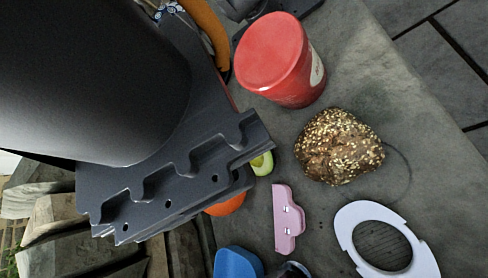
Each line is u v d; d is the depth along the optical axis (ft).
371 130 0.811
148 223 0.213
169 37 0.280
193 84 0.232
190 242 1.334
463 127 2.373
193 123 0.212
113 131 0.166
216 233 1.380
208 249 1.411
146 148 0.206
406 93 0.793
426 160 0.736
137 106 0.169
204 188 0.202
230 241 1.293
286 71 0.700
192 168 0.199
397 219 0.737
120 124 0.166
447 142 0.706
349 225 0.831
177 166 0.202
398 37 2.888
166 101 0.193
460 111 2.399
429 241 0.709
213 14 0.208
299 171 1.044
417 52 2.716
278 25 0.748
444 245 0.684
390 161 0.804
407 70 0.800
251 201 1.220
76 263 0.886
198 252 1.349
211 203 0.235
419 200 0.736
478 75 2.349
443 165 0.706
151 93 0.176
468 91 2.374
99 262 0.942
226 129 0.195
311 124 0.924
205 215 1.524
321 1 1.030
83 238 0.950
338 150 0.810
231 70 1.454
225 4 0.875
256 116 0.198
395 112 0.810
